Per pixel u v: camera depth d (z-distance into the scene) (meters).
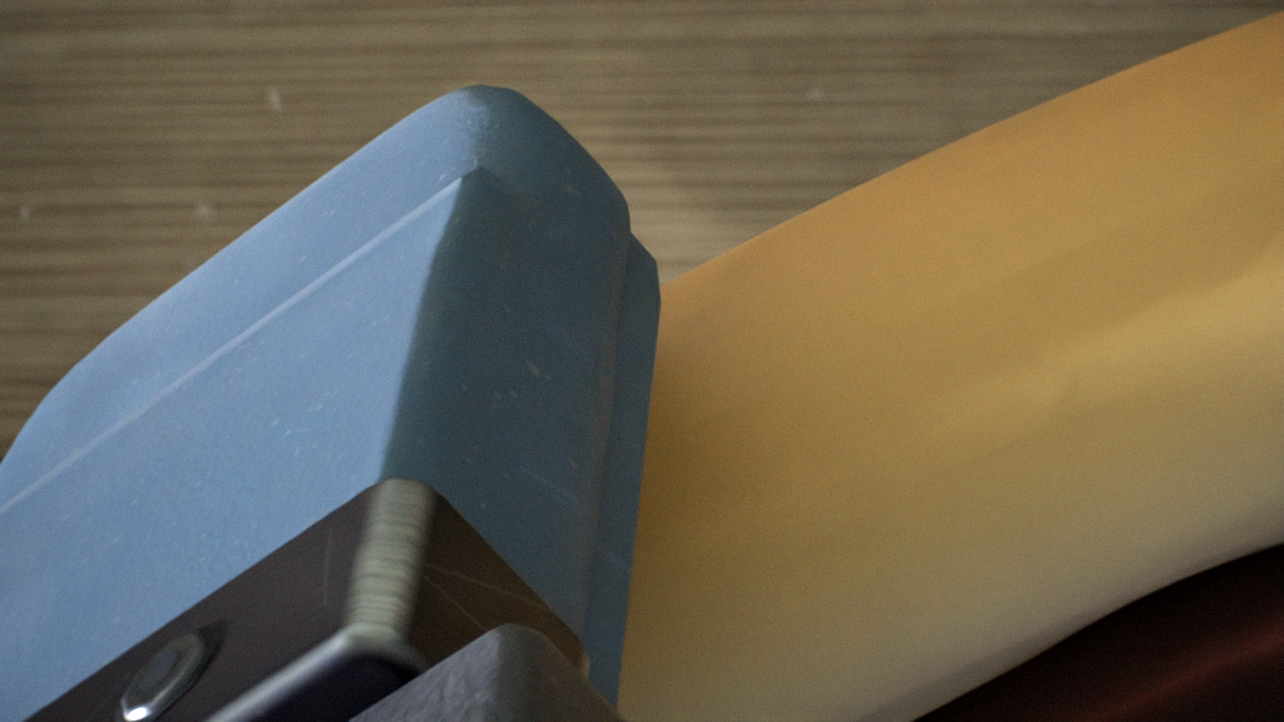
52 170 0.291
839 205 0.172
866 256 0.164
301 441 0.132
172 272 0.291
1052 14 0.279
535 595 0.121
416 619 0.113
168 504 0.137
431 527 0.118
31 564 0.144
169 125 0.289
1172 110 0.163
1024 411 0.156
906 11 0.280
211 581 0.127
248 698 0.113
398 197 0.155
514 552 0.125
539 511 0.128
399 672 0.111
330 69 0.287
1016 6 0.279
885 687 0.156
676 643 0.157
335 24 0.286
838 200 0.173
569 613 0.125
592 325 0.143
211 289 0.165
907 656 0.156
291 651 0.113
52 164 0.291
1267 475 0.153
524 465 0.130
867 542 0.156
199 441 0.141
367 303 0.139
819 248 0.167
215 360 0.150
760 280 0.167
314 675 0.112
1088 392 0.155
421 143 0.159
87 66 0.290
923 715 0.169
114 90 0.290
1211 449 0.154
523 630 0.108
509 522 0.126
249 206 0.290
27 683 0.133
